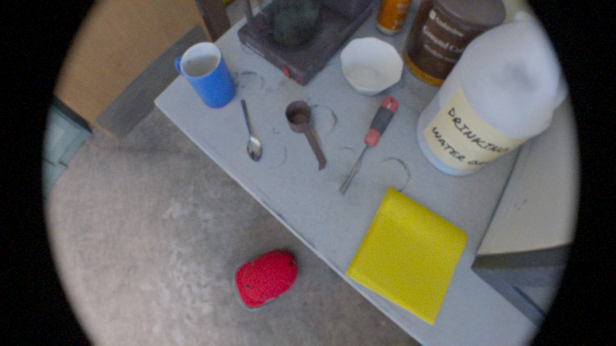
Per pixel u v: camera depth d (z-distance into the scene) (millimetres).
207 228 1302
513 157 448
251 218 1316
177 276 1225
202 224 1308
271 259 1074
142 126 1501
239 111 483
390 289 376
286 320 1162
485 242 375
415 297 371
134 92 1346
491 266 323
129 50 1169
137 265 1239
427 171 441
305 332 1145
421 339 357
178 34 1358
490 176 436
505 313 362
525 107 245
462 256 394
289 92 495
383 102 452
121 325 1139
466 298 373
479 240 401
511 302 346
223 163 449
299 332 1145
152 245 1273
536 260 244
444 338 356
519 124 260
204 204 1342
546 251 235
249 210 1330
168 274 1228
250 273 1057
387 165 445
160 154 1438
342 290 1203
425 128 416
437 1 356
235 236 1288
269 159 451
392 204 406
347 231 410
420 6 414
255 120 476
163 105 491
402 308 372
